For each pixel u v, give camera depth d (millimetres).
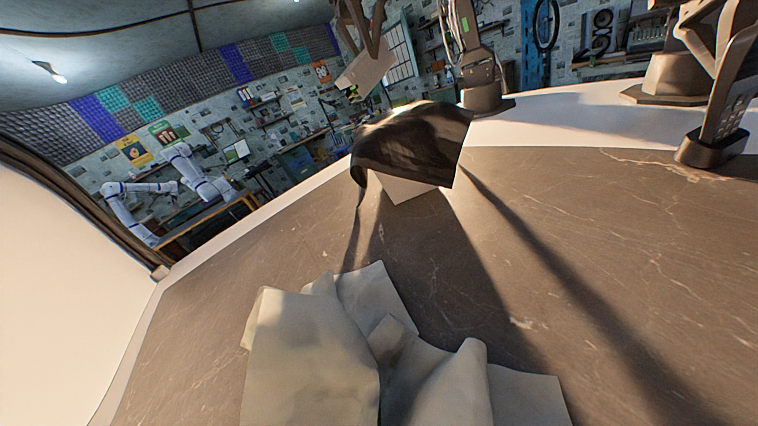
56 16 1073
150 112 2295
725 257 106
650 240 138
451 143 238
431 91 2793
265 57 3050
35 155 274
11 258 195
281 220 447
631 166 209
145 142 2354
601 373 95
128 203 2365
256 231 448
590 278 136
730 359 74
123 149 2199
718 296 94
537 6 1135
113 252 350
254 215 564
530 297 143
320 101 2519
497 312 143
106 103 1948
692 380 75
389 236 262
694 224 131
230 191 2301
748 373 70
